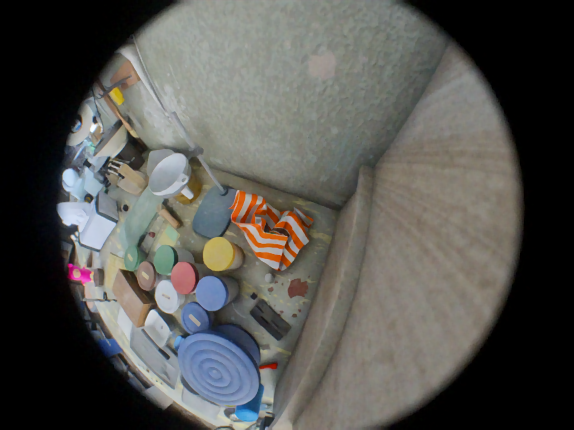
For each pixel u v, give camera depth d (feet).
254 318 0.927
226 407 0.504
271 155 1.012
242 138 0.948
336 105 0.536
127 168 1.045
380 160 0.649
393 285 0.291
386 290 0.309
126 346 0.550
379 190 0.578
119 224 1.163
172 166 0.744
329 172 0.940
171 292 0.832
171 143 1.352
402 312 0.218
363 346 0.269
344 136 0.662
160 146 1.531
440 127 0.231
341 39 0.286
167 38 0.290
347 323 0.410
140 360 0.533
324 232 1.248
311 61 0.397
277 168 1.128
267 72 0.488
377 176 0.642
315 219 1.297
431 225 0.234
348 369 0.255
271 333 0.880
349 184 0.965
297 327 0.919
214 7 0.198
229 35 0.335
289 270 1.108
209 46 0.382
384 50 0.259
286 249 1.098
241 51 0.407
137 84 0.574
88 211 0.753
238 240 1.194
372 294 0.362
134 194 1.315
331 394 0.226
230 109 0.738
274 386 0.675
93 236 0.824
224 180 1.451
